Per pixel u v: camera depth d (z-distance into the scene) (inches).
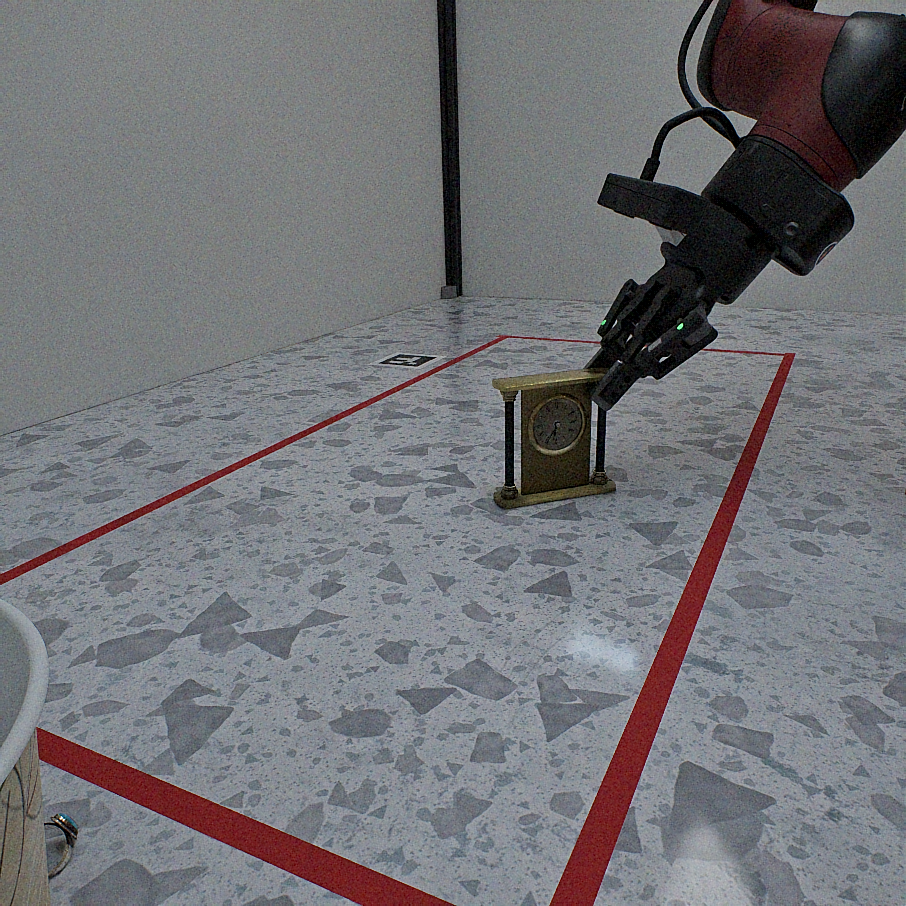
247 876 11.62
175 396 38.82
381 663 16.71
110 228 36.91
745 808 12.62
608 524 23.12
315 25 48.78
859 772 13.31
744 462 27.79
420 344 49.76
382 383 40.25
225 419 34.72
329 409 35.83
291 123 47.88
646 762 13.67
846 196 54.89
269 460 29.34
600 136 60.98
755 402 35.09
